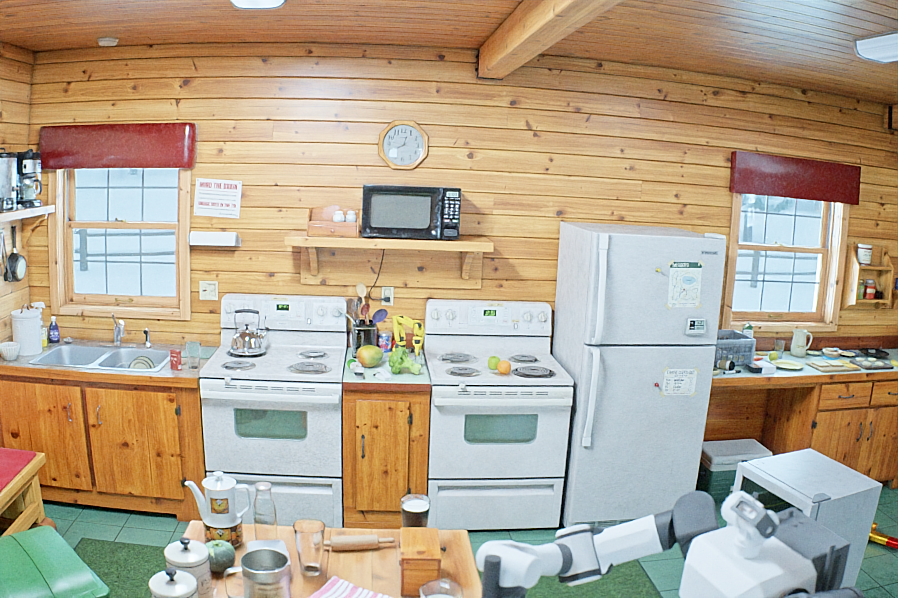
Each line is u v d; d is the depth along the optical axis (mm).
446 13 3219
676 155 4497
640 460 3949
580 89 4361
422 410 3830
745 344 4347
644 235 3744
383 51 4171
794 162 4508
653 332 3834
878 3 2160
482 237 4371
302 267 4317
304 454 3799
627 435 3913
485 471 3933
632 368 3852
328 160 4255
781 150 4578
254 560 1748
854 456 4337
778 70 3930
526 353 4443
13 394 3561
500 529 4057
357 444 3797
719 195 4573
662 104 4434
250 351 4026
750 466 2881
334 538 2039
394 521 3915
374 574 1928
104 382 3640
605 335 3804
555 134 4388
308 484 3865
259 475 3805
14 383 3553
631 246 3744
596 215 4498
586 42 3754
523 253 4481
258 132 4178
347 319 4419
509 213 4432
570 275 4171
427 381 3815
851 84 4002
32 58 3861
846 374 4205
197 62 4062
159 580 1494
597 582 3474
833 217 4787
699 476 4530
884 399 4298
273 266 4315
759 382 4126
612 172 4466
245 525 2140
